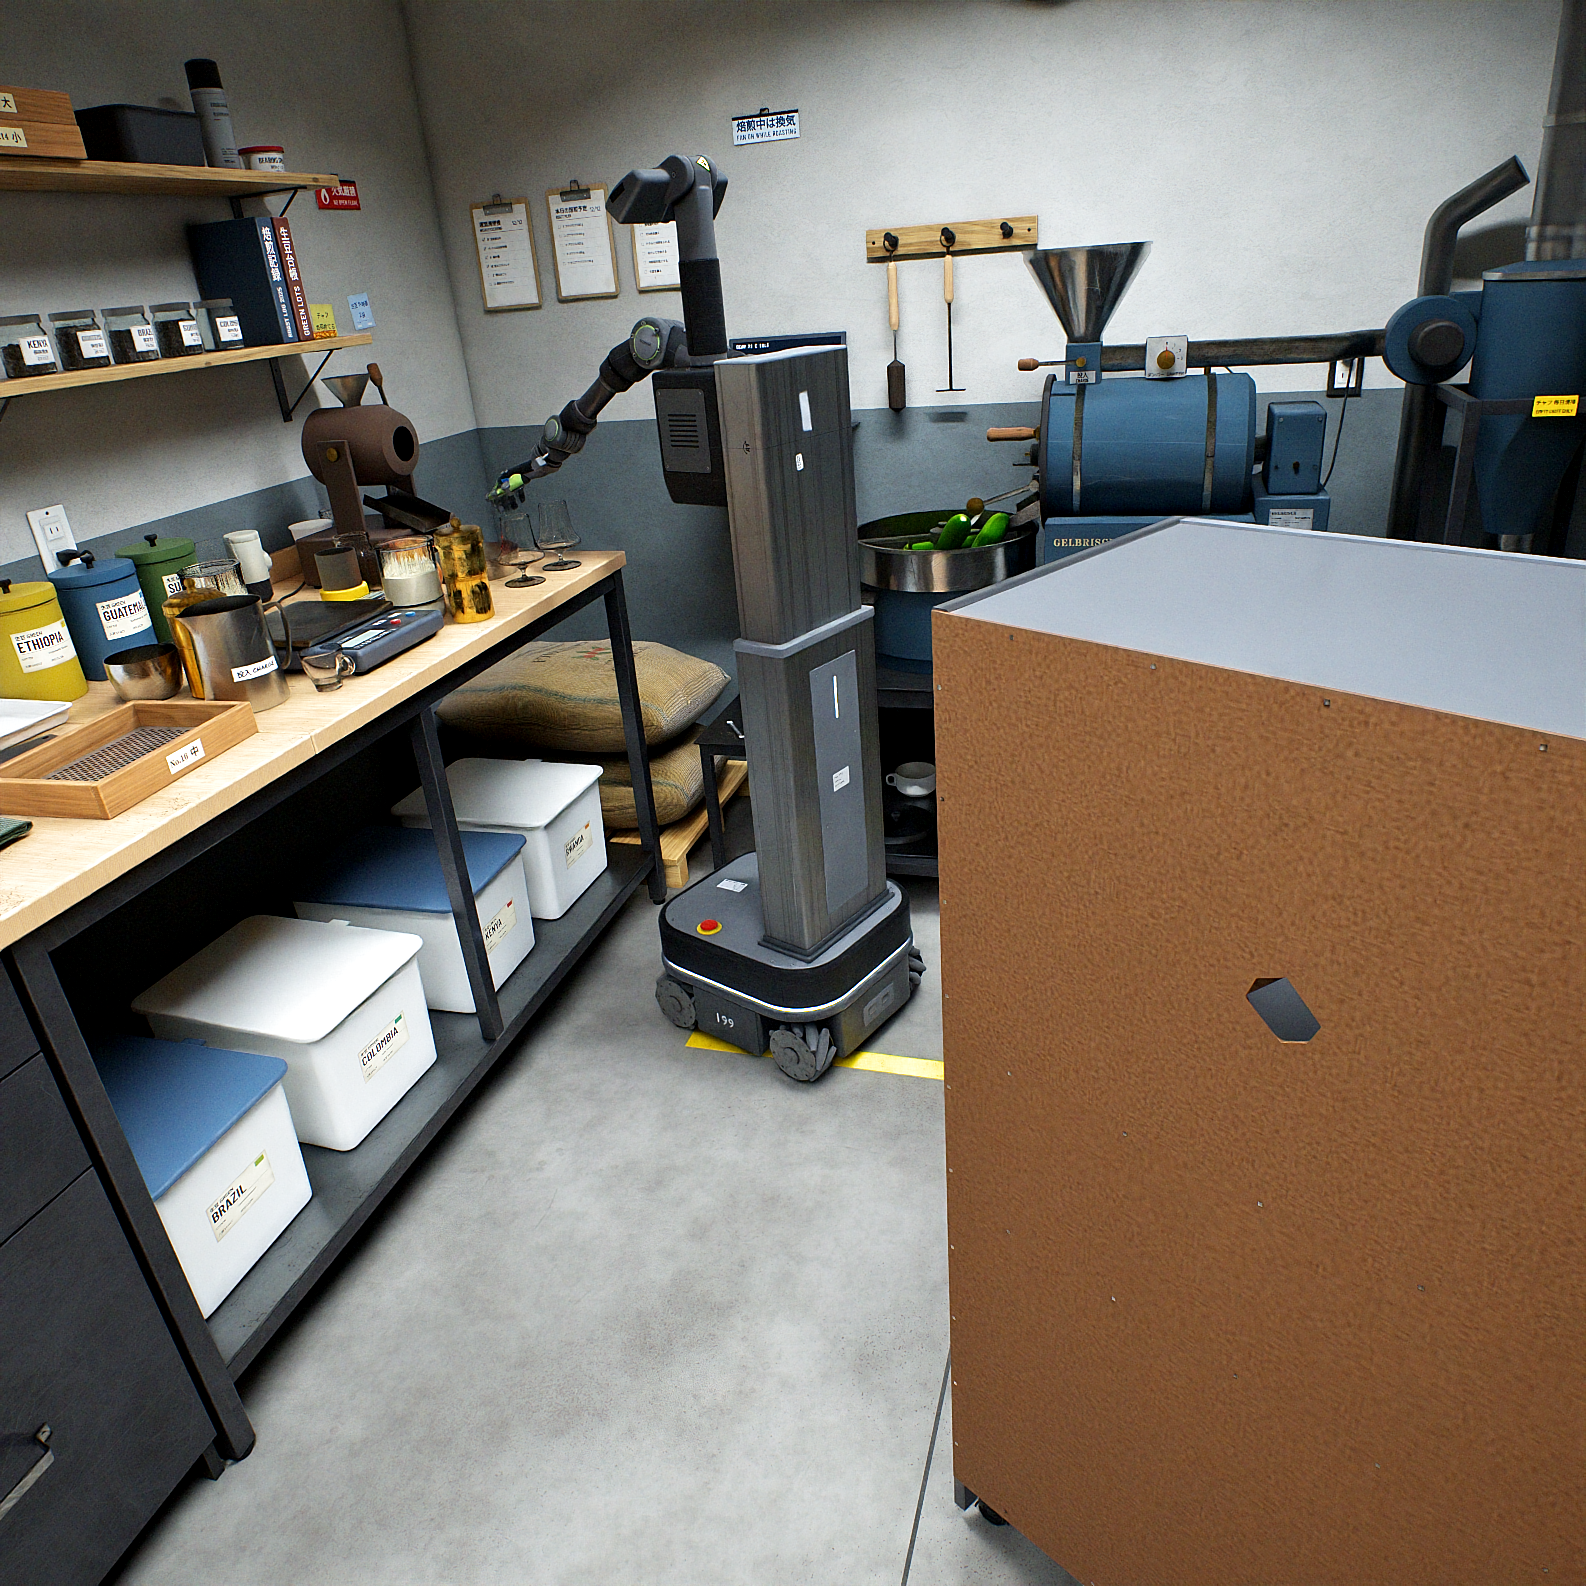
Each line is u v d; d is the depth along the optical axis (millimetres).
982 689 834
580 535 3121
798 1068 2064
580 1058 2201
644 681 2728
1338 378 2417
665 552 3068
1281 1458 877
